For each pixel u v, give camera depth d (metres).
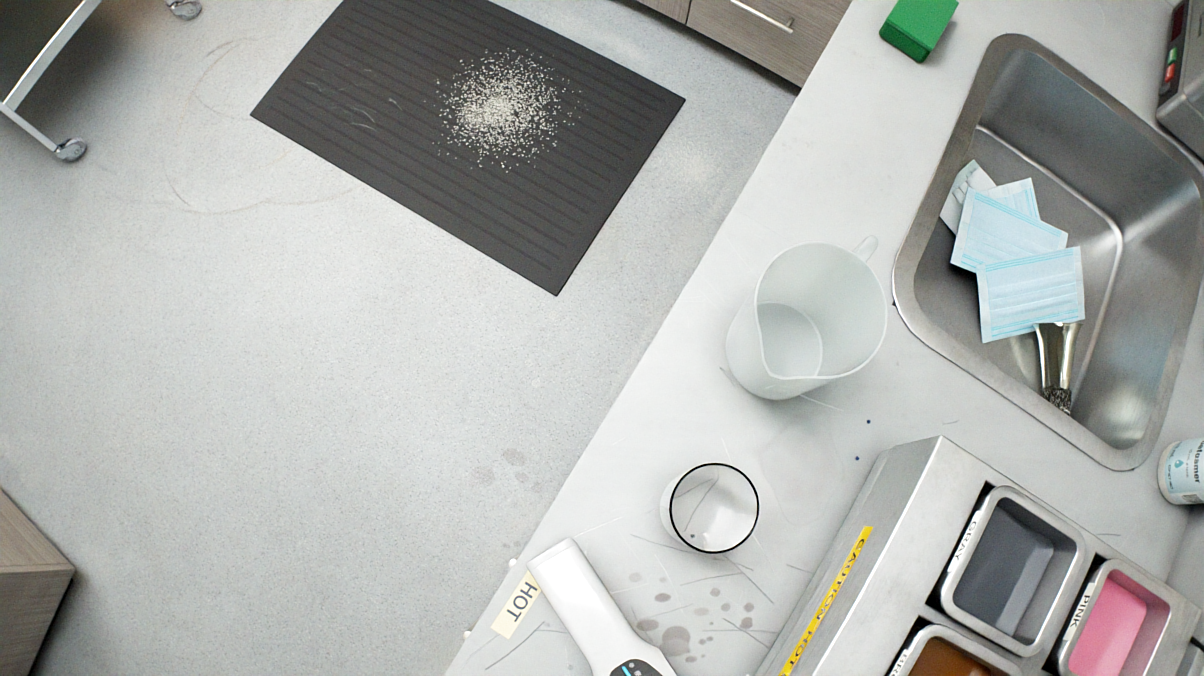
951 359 0.694
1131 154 0.795
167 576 1.496
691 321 0.704
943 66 0.770
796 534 0.663
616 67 1.757
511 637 0.642
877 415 0.686
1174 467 0.641
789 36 1.507
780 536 0.662
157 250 1.660
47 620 1.350
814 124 0.750
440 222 1.670
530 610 0.647
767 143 1.723
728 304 0.708
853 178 0.737
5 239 1.669
